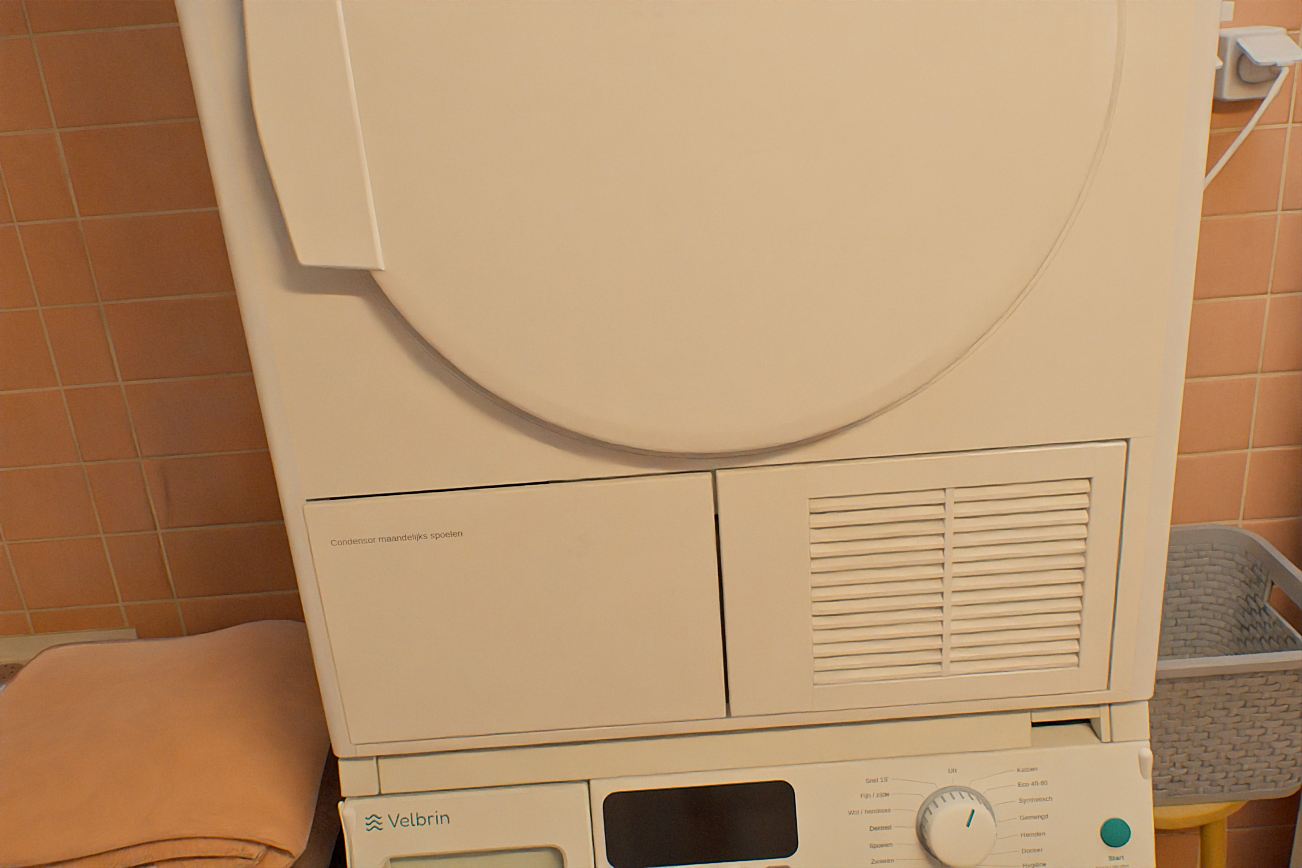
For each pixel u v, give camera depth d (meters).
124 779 0.998
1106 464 0.769
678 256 0.681
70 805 0.985
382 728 0.836
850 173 0.665
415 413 0.750
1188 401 1.492
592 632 0.809
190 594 1.571
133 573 1.558
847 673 0.829
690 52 0.638
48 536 1.536
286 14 0.629
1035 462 0.768
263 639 1.187
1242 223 1.408
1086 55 0.646
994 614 0.811
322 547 0.782
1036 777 0.862
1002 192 0.672
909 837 0.865
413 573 0.790
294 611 1.583
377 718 0.833
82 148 1.354
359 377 0.740
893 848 0.866
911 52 0.641
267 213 0.701
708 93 0.646
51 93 1.330
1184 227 0.714
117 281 1.412
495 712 0.832
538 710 0.832
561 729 0.843
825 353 0.706
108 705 1.101
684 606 0.803
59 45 1.312
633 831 0.865
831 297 0.692
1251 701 1.268
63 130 1.347
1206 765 1.309
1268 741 1.296
